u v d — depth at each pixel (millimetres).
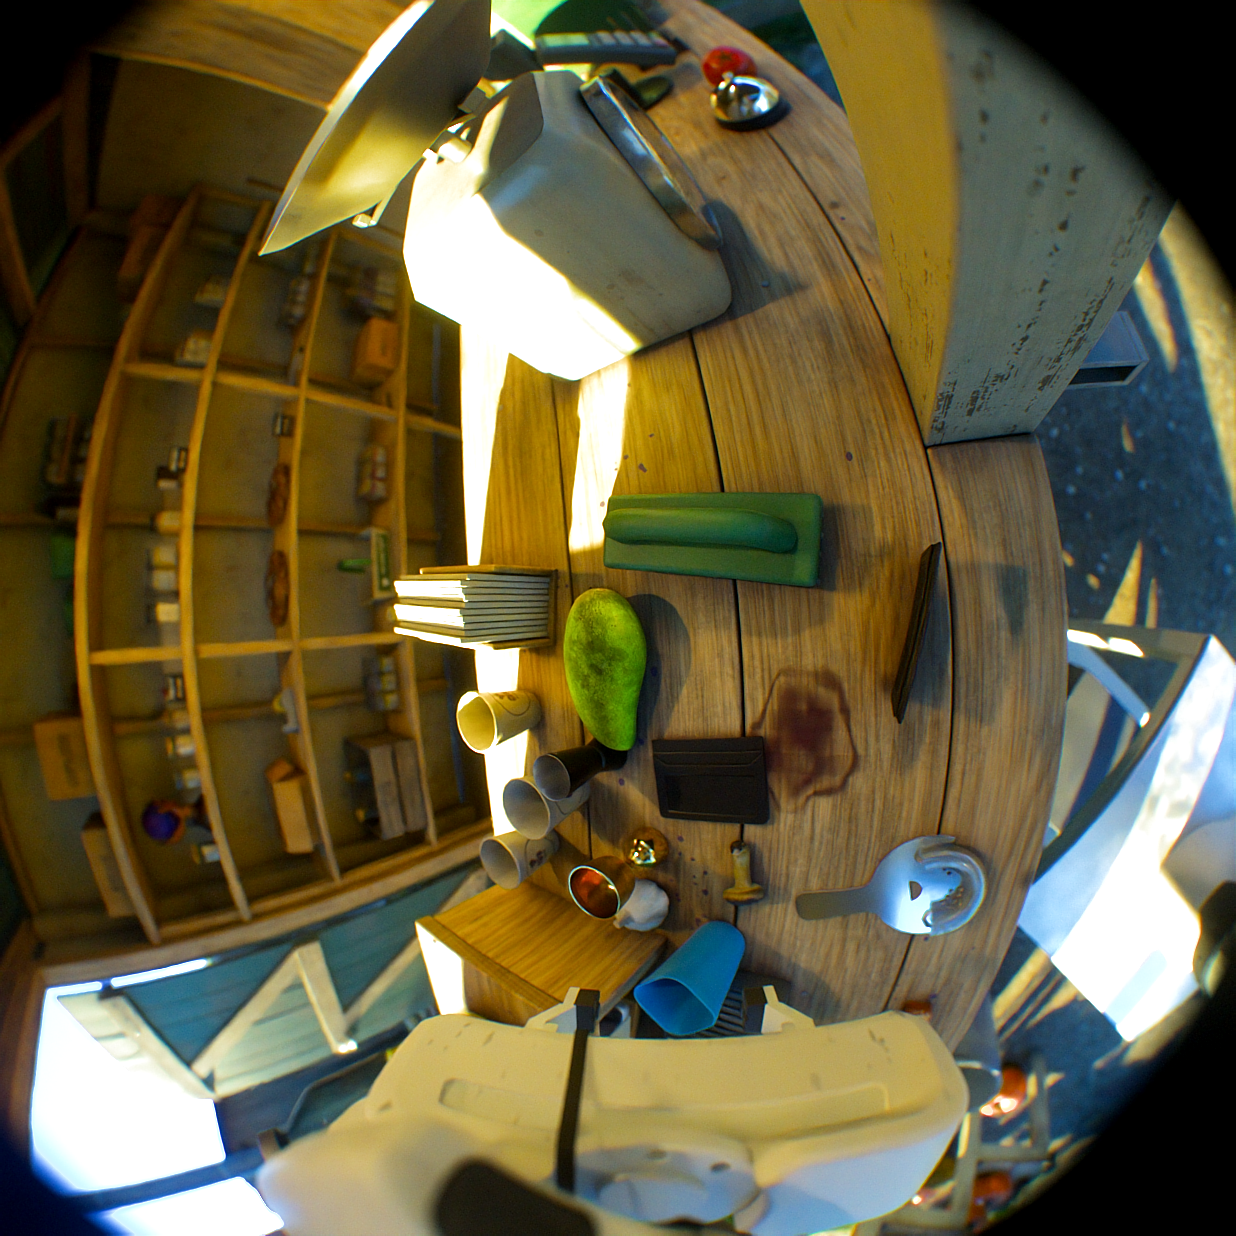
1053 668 154
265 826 1374
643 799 376
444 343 2114
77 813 823
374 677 1588
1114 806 158
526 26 232
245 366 1355
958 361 114
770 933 286
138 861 869
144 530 1117
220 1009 820
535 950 354
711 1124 63
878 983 212
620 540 309
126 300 839
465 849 1662
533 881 484
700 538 245
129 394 1010
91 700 758
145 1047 551
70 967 469
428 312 2040
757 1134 55
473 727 445
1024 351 89
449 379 2074
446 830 1927
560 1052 107
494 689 511
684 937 343
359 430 1810
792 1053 84
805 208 221
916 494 217
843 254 214
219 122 542
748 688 310
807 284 241
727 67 176
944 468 201
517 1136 65
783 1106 63
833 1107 55
